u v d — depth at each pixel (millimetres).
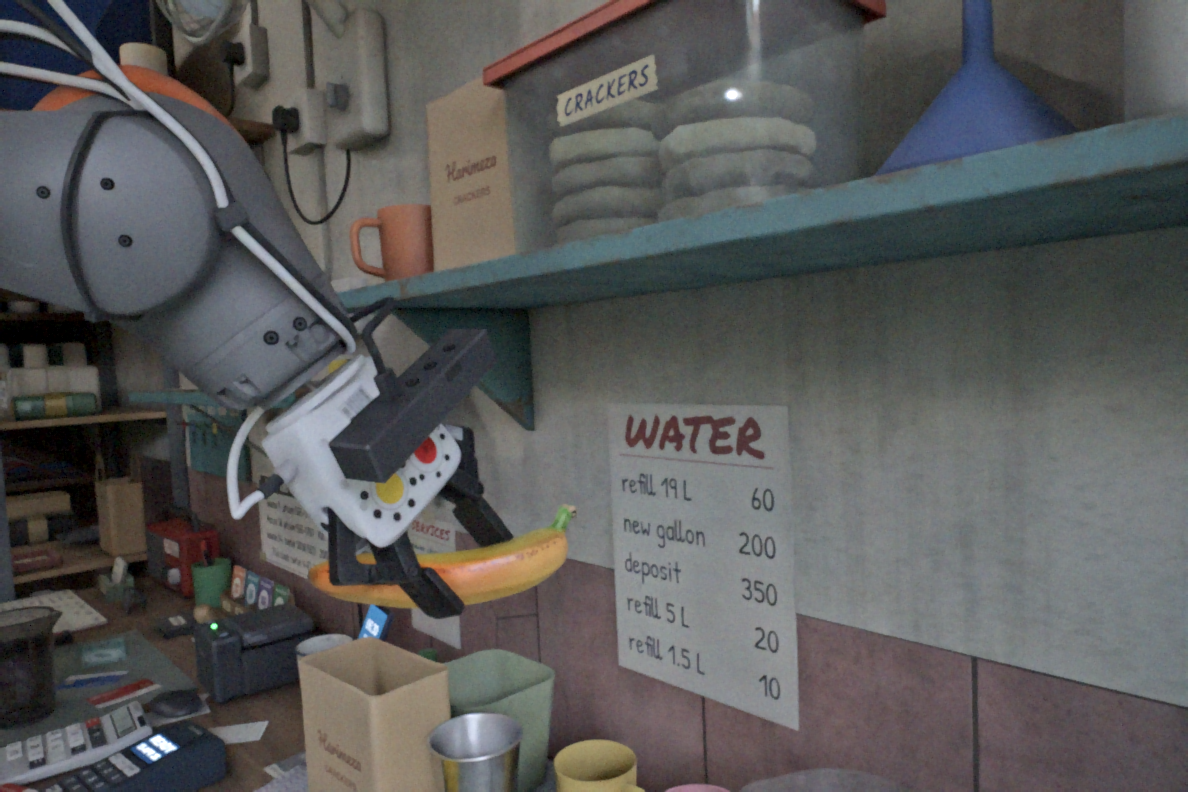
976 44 412
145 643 1357
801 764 662
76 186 364
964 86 404
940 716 569
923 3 540
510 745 688
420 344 1070
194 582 1546
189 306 424
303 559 1424
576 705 879
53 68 1820
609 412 796
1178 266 446
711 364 700
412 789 718
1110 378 474
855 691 619
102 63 382
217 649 1084
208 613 1331
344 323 474
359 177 1164
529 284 599
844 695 626
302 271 461
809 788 658
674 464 736
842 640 624
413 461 512
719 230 430
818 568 634
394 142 1081
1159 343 455
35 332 2839
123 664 1262
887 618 593
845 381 604
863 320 590
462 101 704
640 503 773
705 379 706
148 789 828
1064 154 305
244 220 408
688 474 724
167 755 853
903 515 578
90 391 1947
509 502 944
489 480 971
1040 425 505
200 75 1652
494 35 897
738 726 709
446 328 812
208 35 964
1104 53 464
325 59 1217
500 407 877
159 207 379
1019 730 529
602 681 843
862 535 603
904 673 587
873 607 601
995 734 541
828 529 625
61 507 2229
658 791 792
